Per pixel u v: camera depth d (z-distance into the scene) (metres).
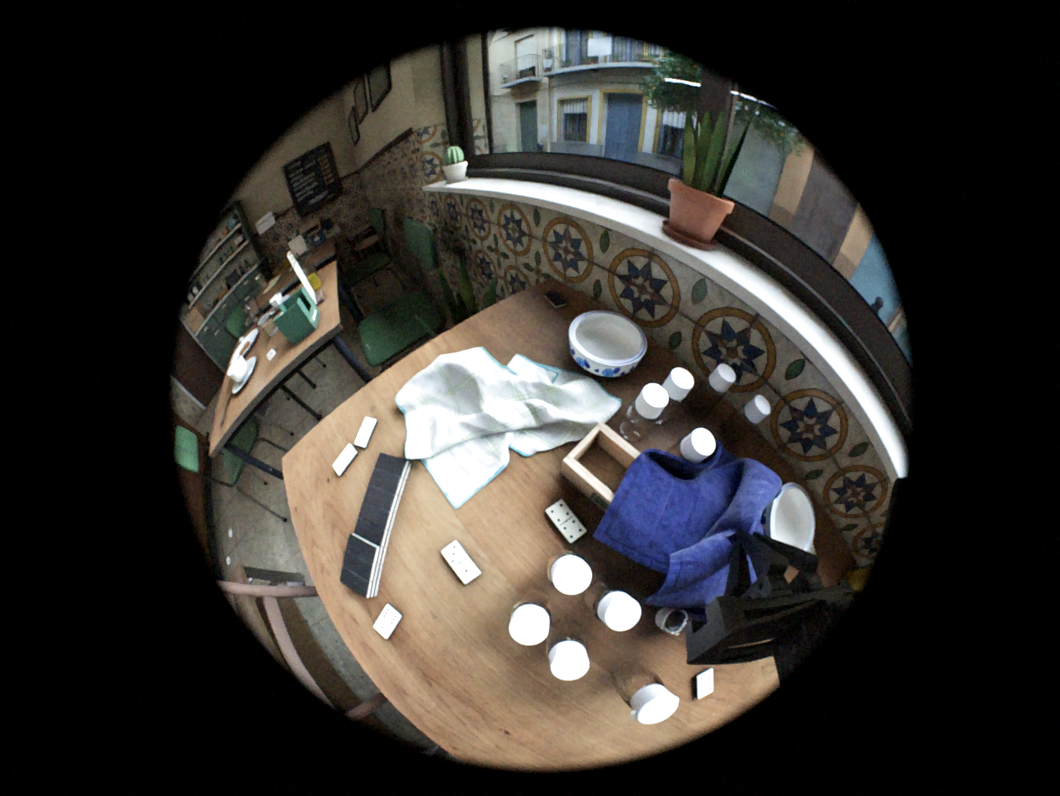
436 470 0.294
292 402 1.236
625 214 0.343
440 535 0.252
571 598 0.215
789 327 0.202
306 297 0.446
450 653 0.171
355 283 1.204
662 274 0.356
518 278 0.705
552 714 0.123
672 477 0.231
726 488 0.236
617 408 0.323
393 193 1.069
